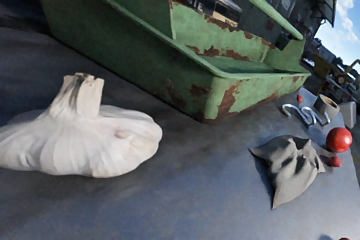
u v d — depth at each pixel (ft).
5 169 0.247
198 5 0.983
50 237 0.227
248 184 0.486
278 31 7.393
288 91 1.288
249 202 0.445
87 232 0.249
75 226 0.247
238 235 0.369
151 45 0.429
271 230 0.424
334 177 0.820
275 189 0.514
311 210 0.560
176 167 0.399
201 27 0.847
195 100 0.503
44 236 0.225
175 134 0.464
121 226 0.274
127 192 0.311
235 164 0.512
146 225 0.293
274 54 1.592
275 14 0.885
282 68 1.646
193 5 0.980
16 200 0.233
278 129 0.841
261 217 0.434
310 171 0.620
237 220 0.392
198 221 0.344
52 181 0.266
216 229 0.352
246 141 0.623
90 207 0.269
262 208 0.455
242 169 0.514
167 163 0.393
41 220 0.233
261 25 5.724
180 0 1.239
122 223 0.277
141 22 0.388
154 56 0.444
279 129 0.847
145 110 0.464
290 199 0.519
